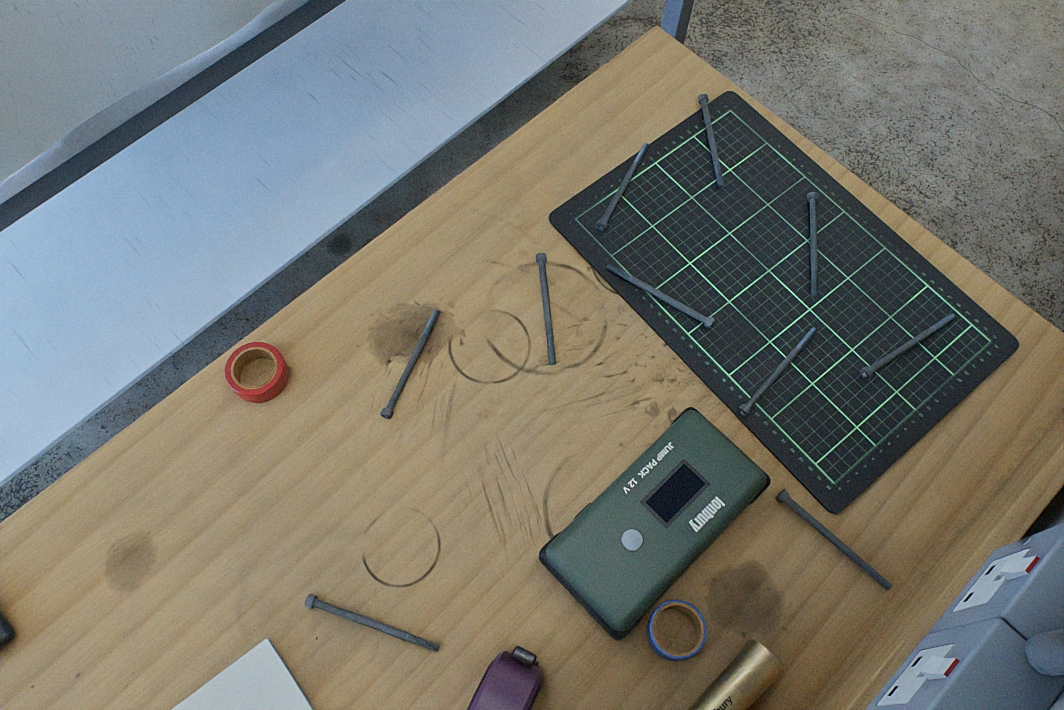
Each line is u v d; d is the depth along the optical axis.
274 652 0.626
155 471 0.686
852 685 0.588
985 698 0.414
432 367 0.727
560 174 0.810
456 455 0.696
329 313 0.746
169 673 0.625
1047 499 0.617
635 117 0.839
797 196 0.800
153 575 0.653
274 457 0.693
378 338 0.737
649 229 0.783
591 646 0.637
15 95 0.800
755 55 1.915
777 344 0.738
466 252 0.773
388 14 1.638
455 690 0.623
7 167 0.840
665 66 0.865
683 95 0.851
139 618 0.640
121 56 0.855
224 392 0.715
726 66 1.901
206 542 0.664
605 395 0.719
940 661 0.437
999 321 0.754
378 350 0.733
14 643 0.632
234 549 0.662
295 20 1.011
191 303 1.380
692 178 0.806
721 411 0.715
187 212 1.450
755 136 0.828
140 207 1.452
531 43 1.614
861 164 1.799
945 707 0.412
